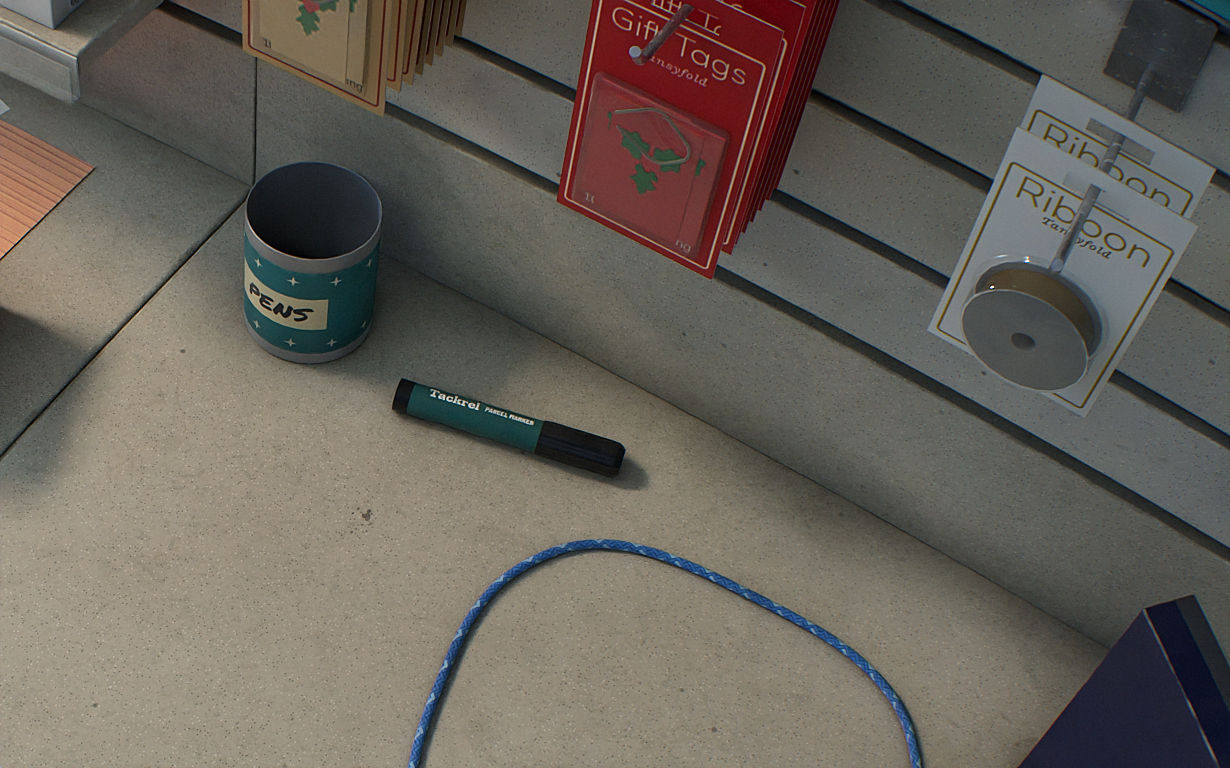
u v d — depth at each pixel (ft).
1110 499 3.158
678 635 3.465
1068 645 3.448
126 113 4.126
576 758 3.331
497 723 3.369
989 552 3.467
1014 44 2.605
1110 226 2.338
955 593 3.512
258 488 3.639
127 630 3.472
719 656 3.440
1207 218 2.594
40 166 4.091
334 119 3.721
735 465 3.670
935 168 2.884
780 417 3.569
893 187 2.970
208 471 3.660
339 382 3.776
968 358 3.142
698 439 3.704
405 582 3.526
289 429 3.714
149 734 3.358
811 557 3.556
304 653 3.446
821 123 2.967
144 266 3.939
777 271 3.286
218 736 3.356
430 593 3.514
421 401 3.677
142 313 3.871
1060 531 3.300
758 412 3.599
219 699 3.396
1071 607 3.426
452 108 3.490
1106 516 3.194
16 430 3.714
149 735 3.357
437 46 3.131
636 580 3.528
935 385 3.273
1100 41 2.497
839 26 2.794
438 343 3.829
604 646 3.453
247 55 3.730
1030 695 3.391
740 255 3.314
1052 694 3.391
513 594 3.512
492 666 3.431
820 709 3.380
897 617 3.484
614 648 3.450
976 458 3.308
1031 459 3.218
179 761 3.330
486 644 3.456
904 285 3.115
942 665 3.427
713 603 3.501
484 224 3.687
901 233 3.033
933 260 3.031
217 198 4.042
